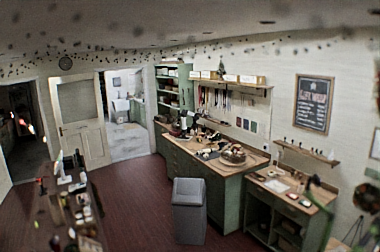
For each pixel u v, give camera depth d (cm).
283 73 240.9
